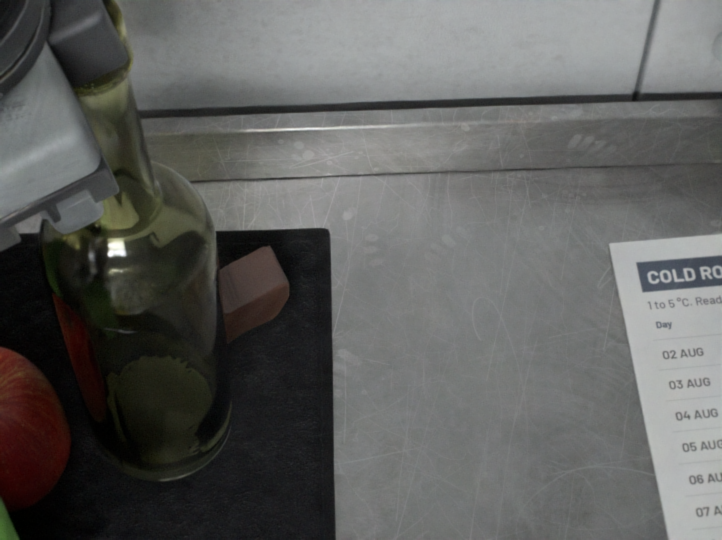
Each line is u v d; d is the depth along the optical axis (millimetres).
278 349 873
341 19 861
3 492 784
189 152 908
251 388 861
